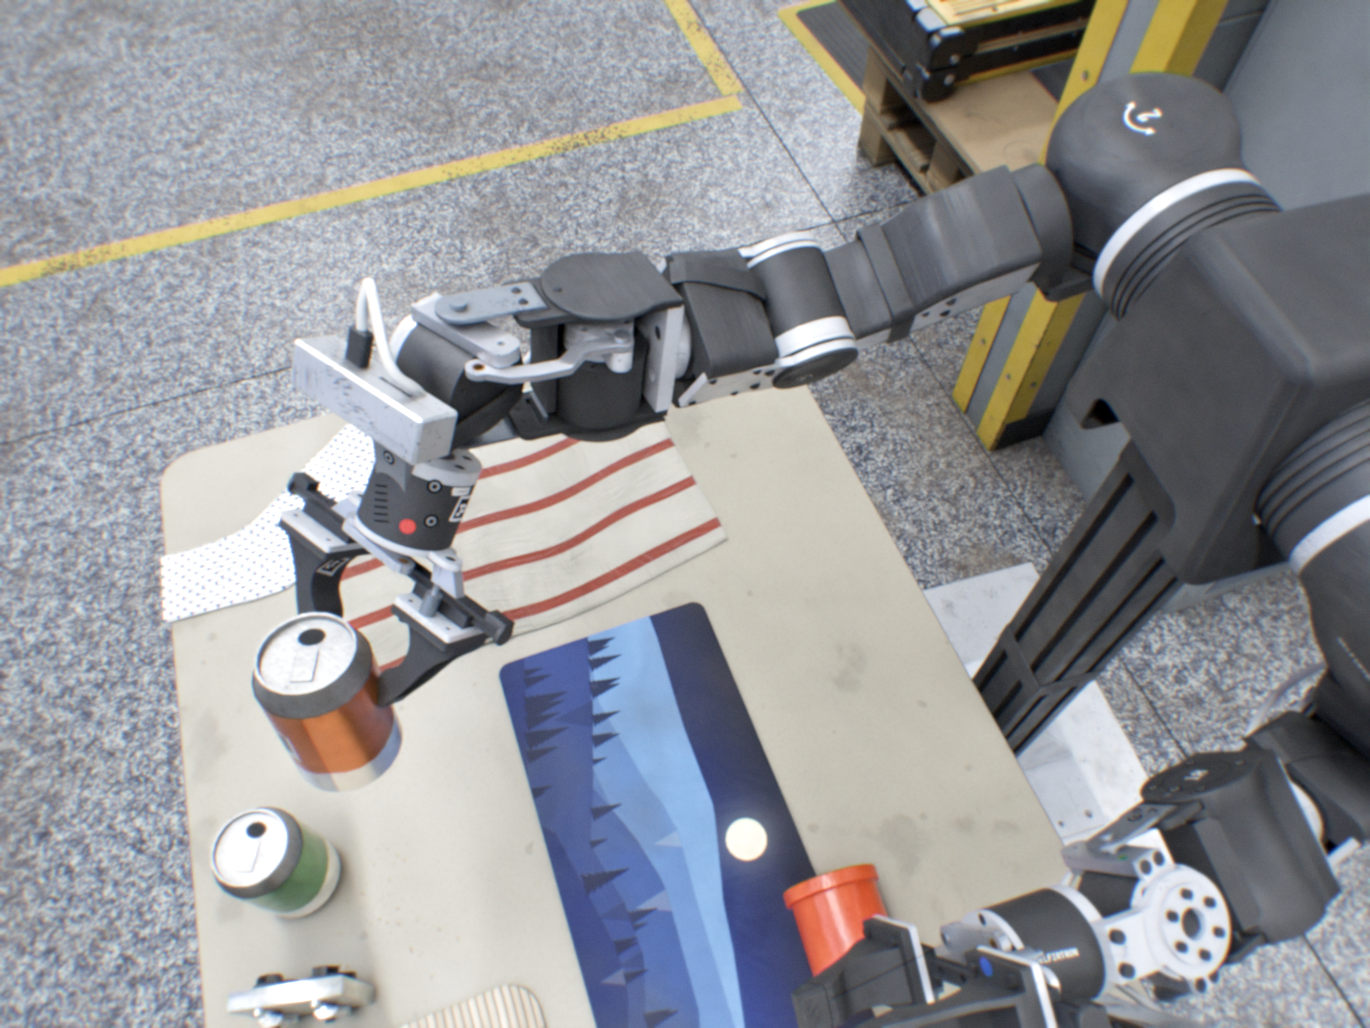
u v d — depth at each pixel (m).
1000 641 0.844
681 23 2.712
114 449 1.939
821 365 0.579
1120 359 0.533
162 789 1.568
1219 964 0.510
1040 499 1.844
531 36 2.689
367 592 0.922
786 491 0.979
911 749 0.833
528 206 2.312
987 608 1.200
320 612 0.564
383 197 2.337
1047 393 1.797
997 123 1.747
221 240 2.263
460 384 0.482
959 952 0.505
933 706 0.854
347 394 0.452
